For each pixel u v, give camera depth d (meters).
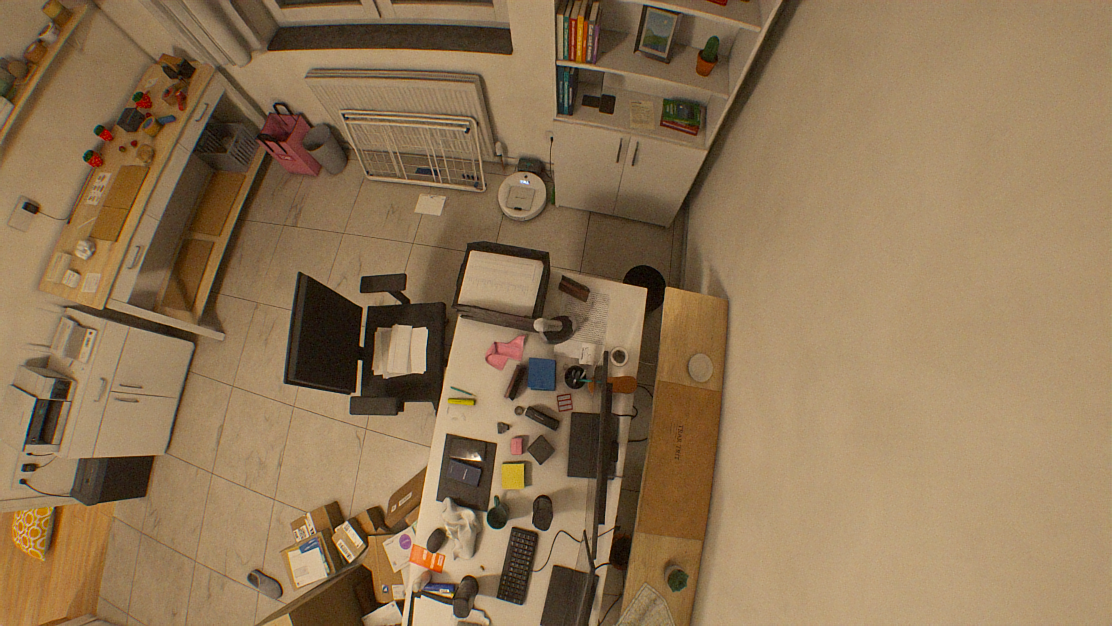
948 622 0.375
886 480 0.549
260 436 2.067
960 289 0.458
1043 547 0.289
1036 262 0.345
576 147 1.808
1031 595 0.288
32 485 1.379
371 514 1.898
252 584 1.813
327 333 1.419
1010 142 0.382
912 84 0.569
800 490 0.796
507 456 1.401
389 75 1.770
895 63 0.614
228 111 2.207
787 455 0.883
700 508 1.304
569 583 1.289
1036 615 0.277
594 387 1.284
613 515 1.359
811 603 0.657
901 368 0.561
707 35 1.332
